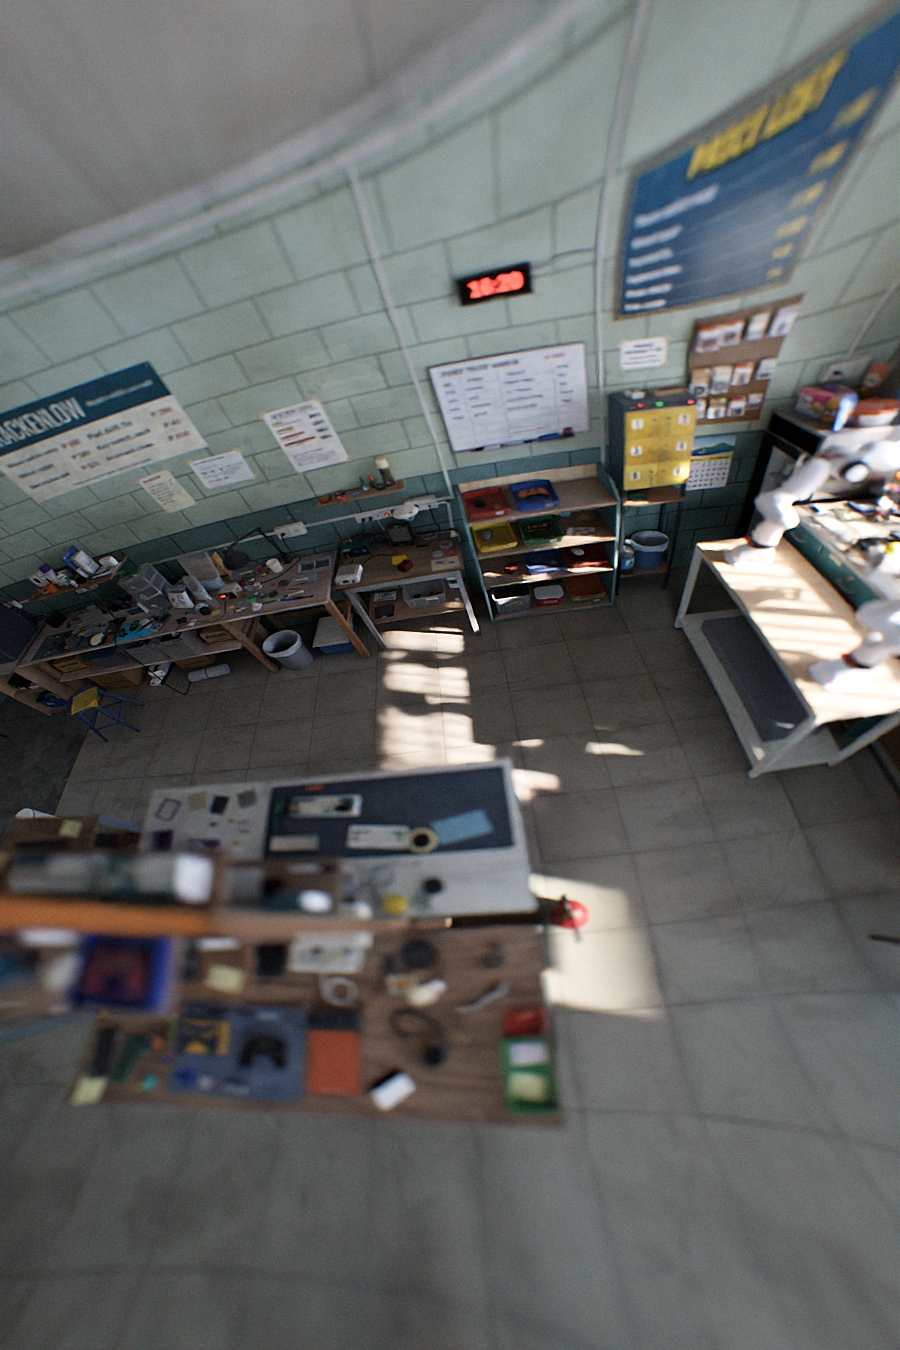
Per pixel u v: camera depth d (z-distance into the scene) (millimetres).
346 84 1120
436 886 1431
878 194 1421
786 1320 1160
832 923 1595
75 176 1070
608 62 1201
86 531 2610
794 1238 1199
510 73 1196
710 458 2324
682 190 1351
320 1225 1372
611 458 2303
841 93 1283
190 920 587
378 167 1283
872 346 1758
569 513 2620
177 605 2865
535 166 1295
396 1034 1153
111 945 841
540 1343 1201
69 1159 1627
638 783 2229
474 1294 1249
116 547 2758
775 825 1925
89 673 3202
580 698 2632
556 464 2396
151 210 1334
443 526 2795
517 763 2453
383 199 1331
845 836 1802
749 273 1523
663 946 1714
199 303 1555
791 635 1692
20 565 2801
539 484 2467
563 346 1774
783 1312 1165
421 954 1297
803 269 1530
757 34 1212
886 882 1636
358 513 2669
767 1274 1184
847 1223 1200
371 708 2914
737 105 1267
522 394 2004
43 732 3509
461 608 2918
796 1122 1287
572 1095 1426
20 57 769
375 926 1150
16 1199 1609
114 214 1328
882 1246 1183
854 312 1652
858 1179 1227
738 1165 1263
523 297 1593
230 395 1936
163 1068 1188
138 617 2945
